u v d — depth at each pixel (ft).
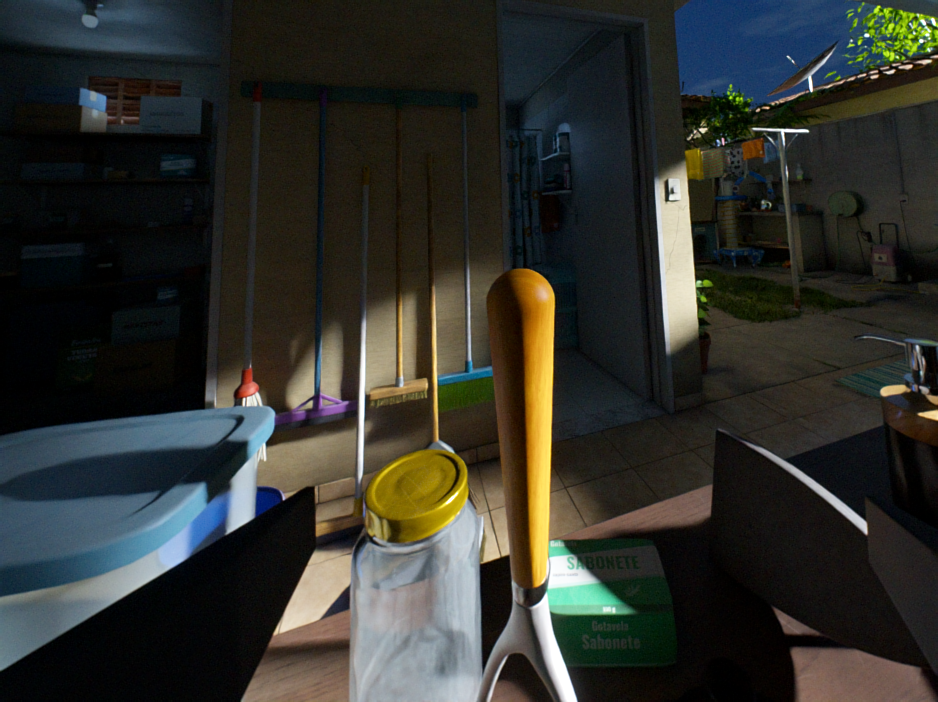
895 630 0.744
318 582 3.690
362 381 4.583
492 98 5.956
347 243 5.091
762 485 1.007
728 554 1.018
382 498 0.788
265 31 5.037
